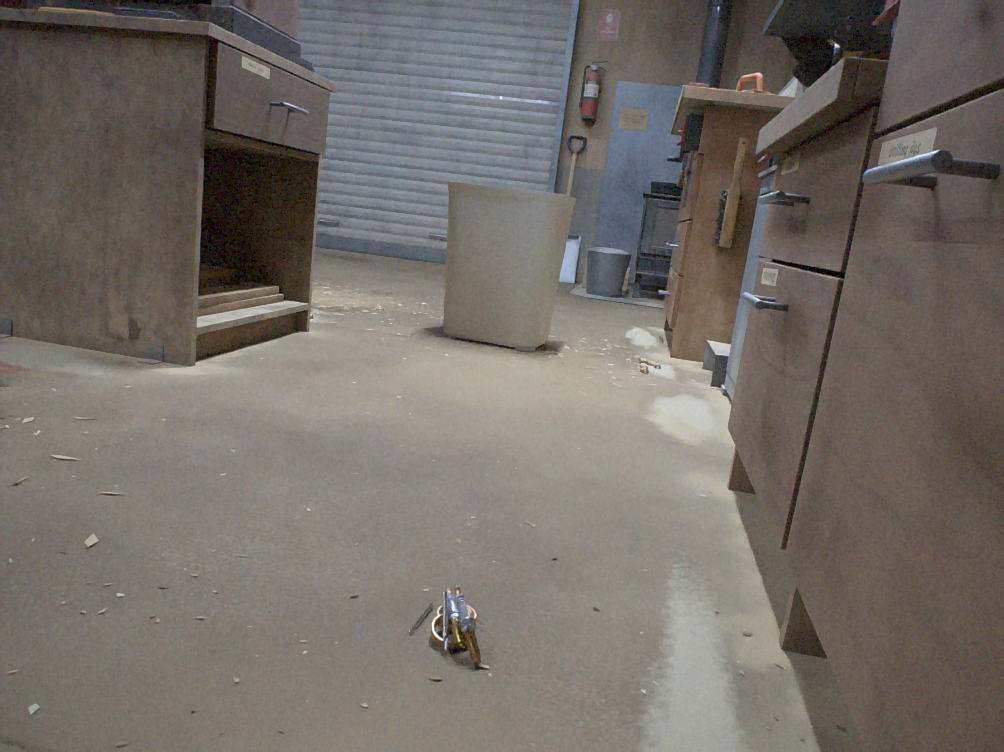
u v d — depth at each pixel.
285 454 1.192
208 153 2.199
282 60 1.807
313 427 1.348
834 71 0.725
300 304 2.191
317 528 0.943
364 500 1.050
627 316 3.743
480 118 5.470
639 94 5.260
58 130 1.618
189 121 1.561
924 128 0.553
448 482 1.161
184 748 0.548
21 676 0.599
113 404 1.331
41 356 1.580
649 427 1.644
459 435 1.411
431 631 0.729
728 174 2.486
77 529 0.858
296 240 2.200
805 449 0.768
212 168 2.206
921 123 0.561
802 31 1.583
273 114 1.809
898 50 0.644
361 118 5.612
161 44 1.541
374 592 0.807
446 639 0.715
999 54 0.443
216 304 1.860
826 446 0.682
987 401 0.396
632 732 0.631
